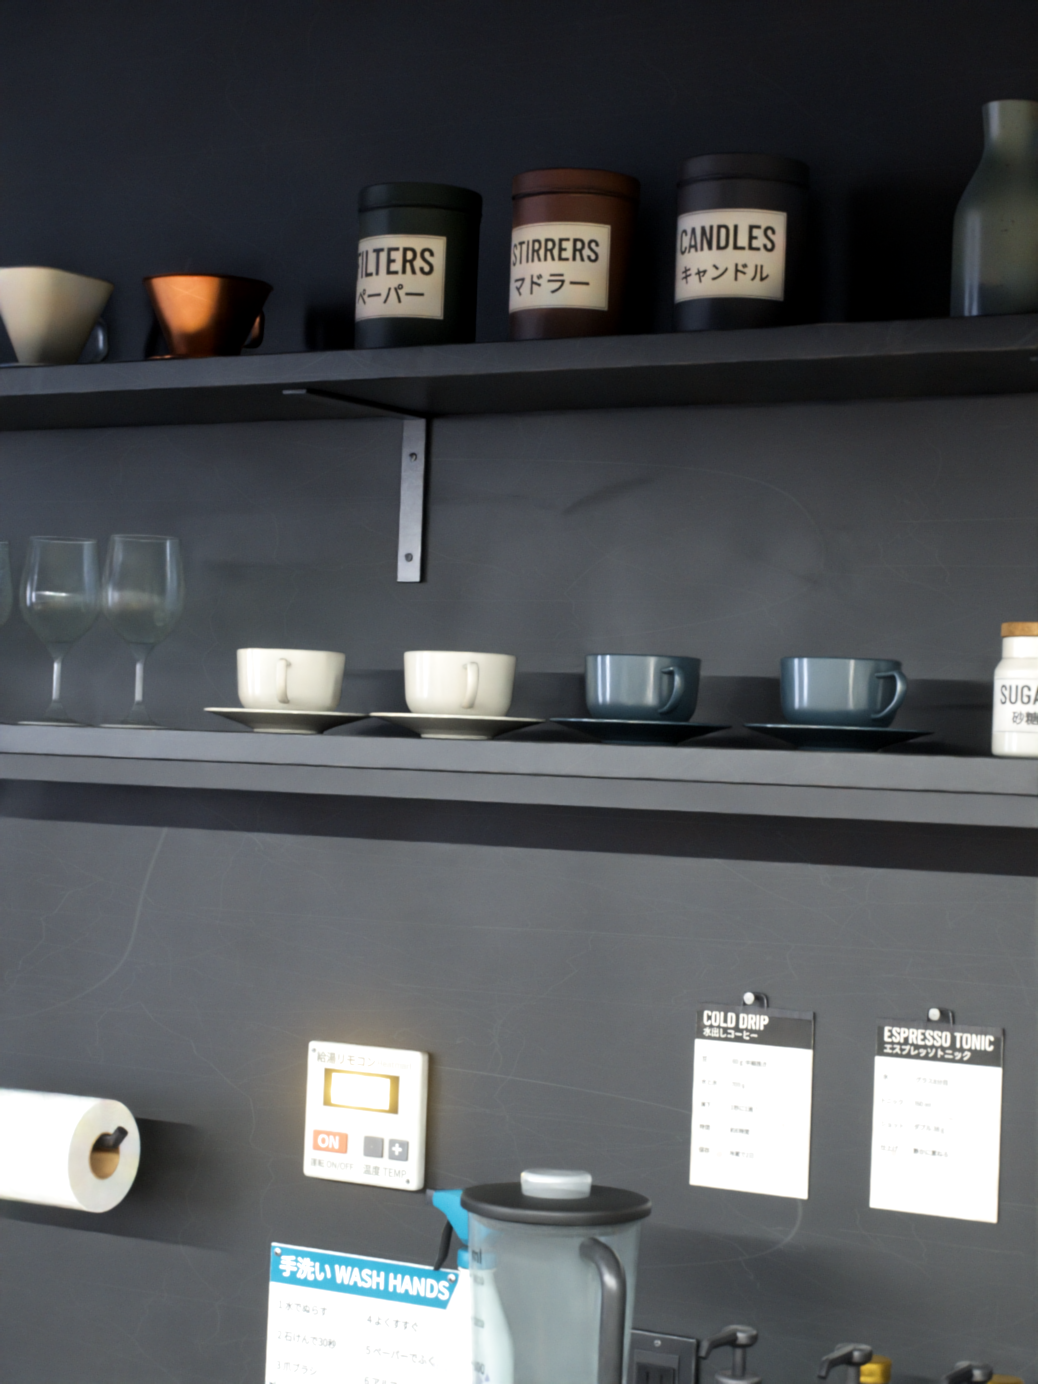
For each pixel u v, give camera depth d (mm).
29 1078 2698
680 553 2351
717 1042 2312
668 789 2112
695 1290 2316
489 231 2463
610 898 2373
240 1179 2562
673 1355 2316
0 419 2644
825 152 2296
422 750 2223
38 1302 2681
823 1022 2265
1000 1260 2179
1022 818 1965
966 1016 2202
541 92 2441
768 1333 2280
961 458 2223
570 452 2411
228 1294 2564
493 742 2189
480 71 2475
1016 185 2057
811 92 2305
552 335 2236
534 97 2444
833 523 2279
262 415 2534
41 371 2446
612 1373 2040
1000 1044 2183
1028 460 2193
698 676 2218
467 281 2338
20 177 2751
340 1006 2512
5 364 2536
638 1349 2334
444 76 2495
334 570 2535
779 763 2059
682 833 2339
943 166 2241
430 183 2317
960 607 2218
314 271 2560
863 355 2038
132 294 2671
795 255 2176
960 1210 2195
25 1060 2702
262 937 2561
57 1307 2669
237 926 2576
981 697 2206
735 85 2342
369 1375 2474
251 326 2478
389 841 2492
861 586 2263
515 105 2454
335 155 2553
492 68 2468
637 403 2350
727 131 2344
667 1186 2333
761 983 2296
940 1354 2201
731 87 2344
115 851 2654
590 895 2383
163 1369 2600
